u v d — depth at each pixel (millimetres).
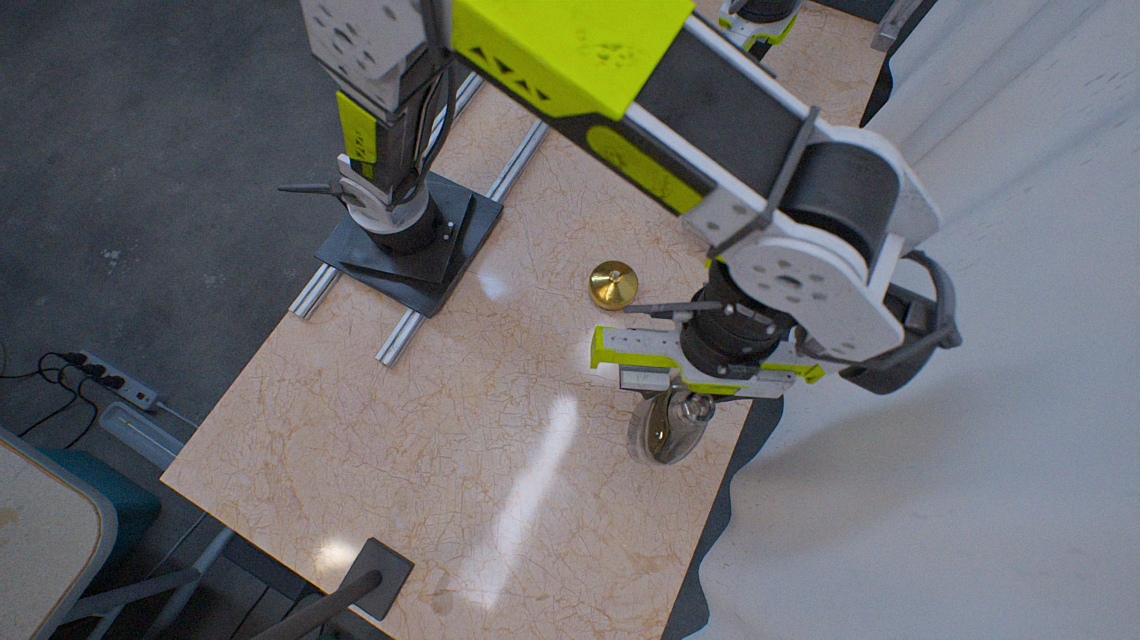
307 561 495
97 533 472
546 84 172
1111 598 158
